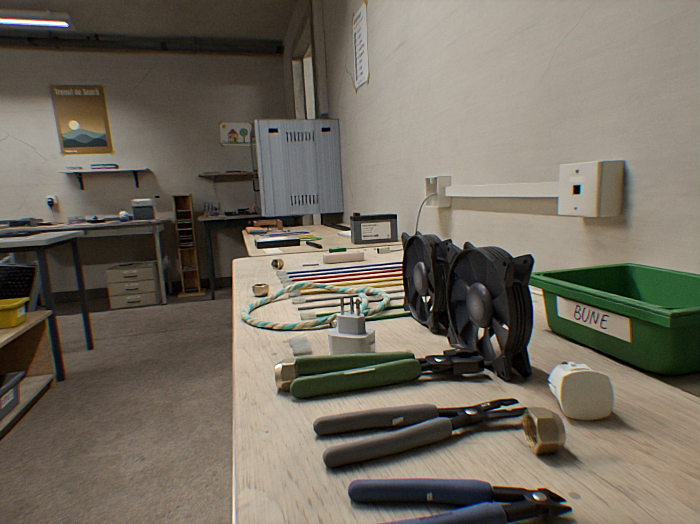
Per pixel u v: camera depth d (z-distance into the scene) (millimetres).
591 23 752
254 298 816
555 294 534
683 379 417
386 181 1794
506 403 365
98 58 4050
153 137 4249
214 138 4379
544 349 504
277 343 567
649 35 655
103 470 1598
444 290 561
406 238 642
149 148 4255
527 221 955
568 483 282
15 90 3939
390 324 622
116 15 3491
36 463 1666
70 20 3445
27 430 1911
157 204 4344
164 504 1404
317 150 2444
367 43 1870
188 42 4156
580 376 350
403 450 321
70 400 2173
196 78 4263
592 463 301
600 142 753
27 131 4004
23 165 4035
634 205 701
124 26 3716
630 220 710
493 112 1041
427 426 327
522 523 252
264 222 2193
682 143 621
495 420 359
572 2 788
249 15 3594
